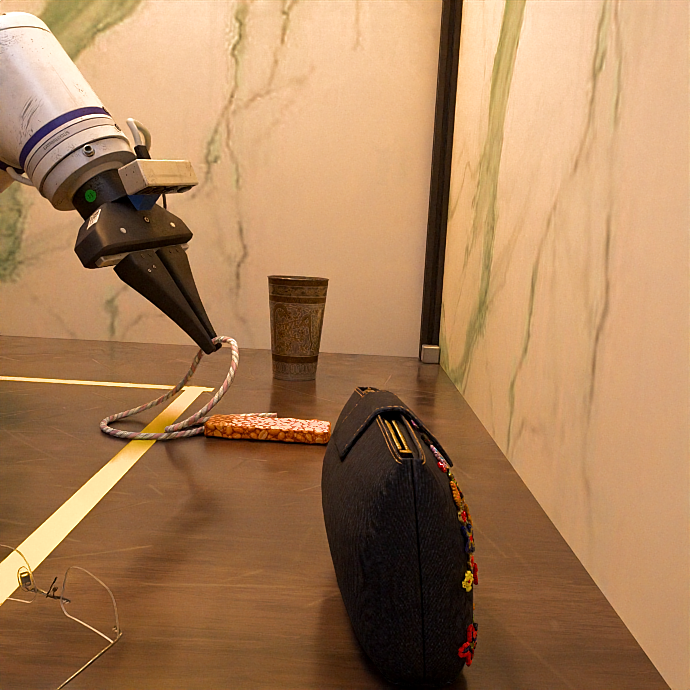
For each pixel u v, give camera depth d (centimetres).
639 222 40.1
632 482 39.2
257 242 125.8
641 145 40.4
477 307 89.2
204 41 121.3
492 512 54.8
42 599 38.6
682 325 34.3
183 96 122.6
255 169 124.1
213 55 121.6
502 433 71.6
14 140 69.6
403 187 124.2
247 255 126.1
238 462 63.6
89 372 99.6
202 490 56.2
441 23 119.6
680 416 34.0
